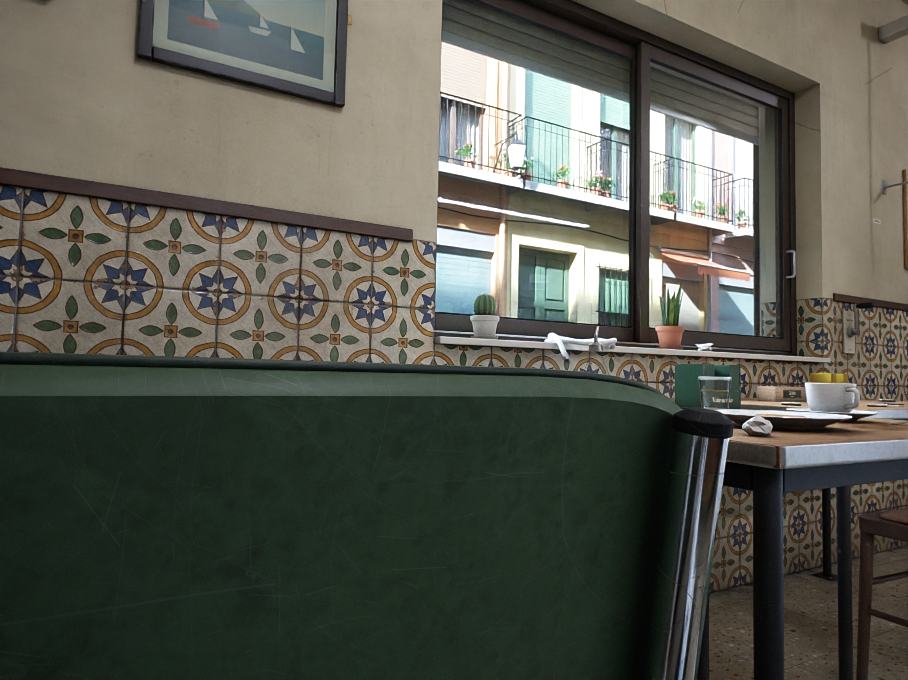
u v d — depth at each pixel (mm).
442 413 180
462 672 194
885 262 3122
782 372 2652
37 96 1340
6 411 127
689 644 219
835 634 2007
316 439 162
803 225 2919
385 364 182
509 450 194
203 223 1500
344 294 1674
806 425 875
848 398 1103
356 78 1715
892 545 3052
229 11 1540
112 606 141
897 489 3097
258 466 155
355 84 1713
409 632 182
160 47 1457
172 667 149
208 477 149
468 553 190
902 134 3259
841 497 1605
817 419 851
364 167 1717
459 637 192
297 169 1622
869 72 3113
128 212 1420
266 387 155
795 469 741
